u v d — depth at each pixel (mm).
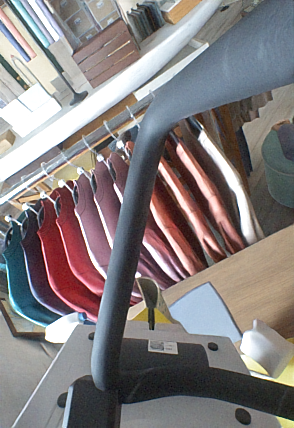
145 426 75
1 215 3376
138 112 598
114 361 54
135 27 1130
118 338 54
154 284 257
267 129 2121
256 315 519
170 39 991
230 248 748
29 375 1372
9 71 3851
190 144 898
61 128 1073
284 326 484
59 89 1295
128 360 108
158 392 59
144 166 53
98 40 932
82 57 967
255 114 1487
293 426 399
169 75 1112
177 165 931
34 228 788
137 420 77
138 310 659
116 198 798
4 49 3725
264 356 418
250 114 1465
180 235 696
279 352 408
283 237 588
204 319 564
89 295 756
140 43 1135
